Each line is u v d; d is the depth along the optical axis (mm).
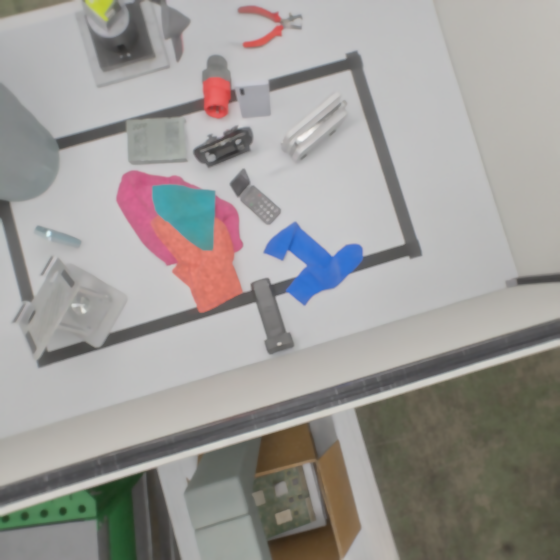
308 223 1011
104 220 1010
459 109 1023
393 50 1029
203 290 981
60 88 1024
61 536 1150
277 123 1021
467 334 613
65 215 1010
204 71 976
